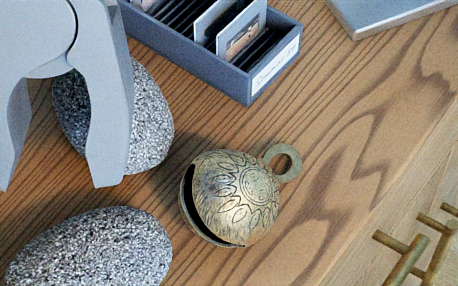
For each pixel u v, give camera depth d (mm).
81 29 525
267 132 699
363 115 706
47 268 591
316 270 644
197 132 698
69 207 667
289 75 724
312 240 655
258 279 641
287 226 660
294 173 674
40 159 686
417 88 719
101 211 617
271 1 760
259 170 623
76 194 672
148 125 650
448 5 754
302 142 695
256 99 713
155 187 675
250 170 618
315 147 692
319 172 682
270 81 717
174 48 712
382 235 752
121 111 543
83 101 655
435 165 844
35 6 520
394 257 938
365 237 728
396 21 740
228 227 611
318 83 721
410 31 746
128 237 604
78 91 658
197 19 682
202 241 654
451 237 913
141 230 609
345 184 677
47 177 679
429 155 784
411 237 969
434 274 979
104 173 562
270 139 696
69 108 658
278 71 717
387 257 894
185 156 688
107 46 529
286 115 706
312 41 740
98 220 609
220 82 706
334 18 752
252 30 714
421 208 917
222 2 692
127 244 600
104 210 619
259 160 658
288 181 669
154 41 723
